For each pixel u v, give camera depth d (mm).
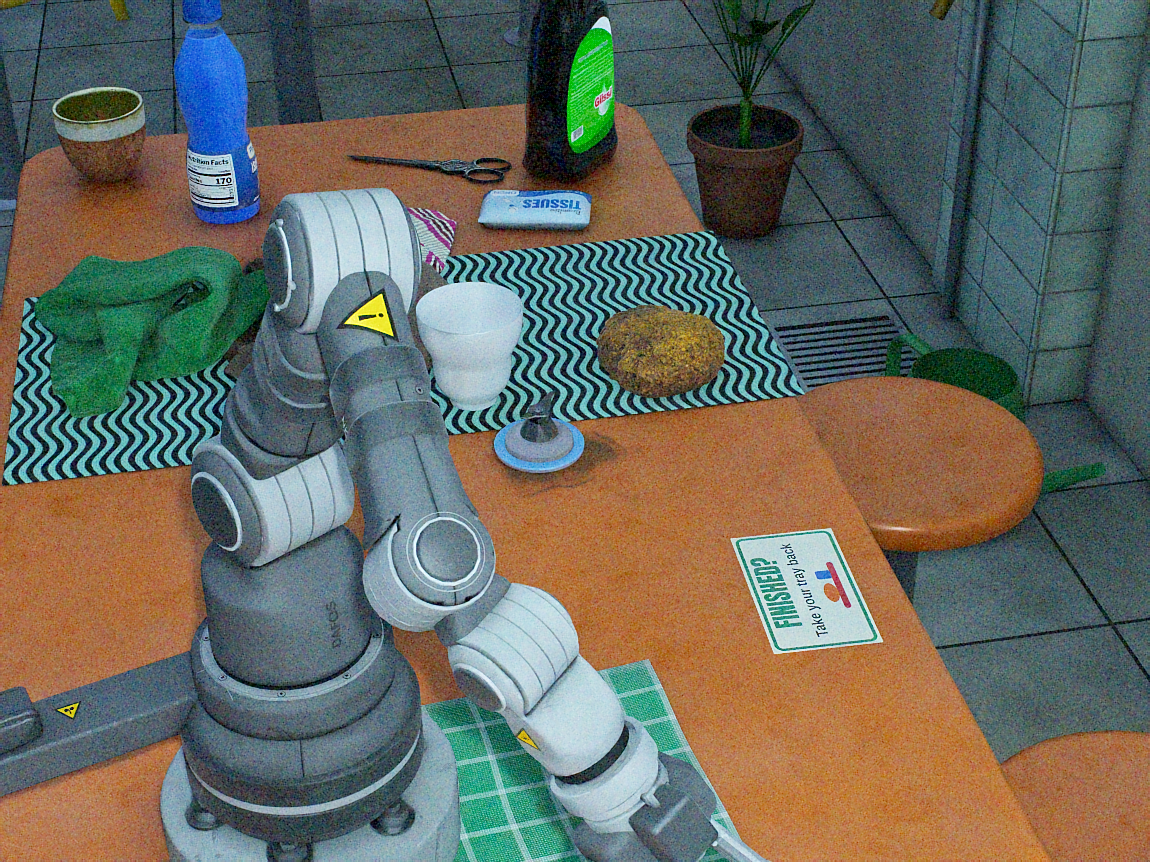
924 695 1174
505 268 1660
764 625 1234
